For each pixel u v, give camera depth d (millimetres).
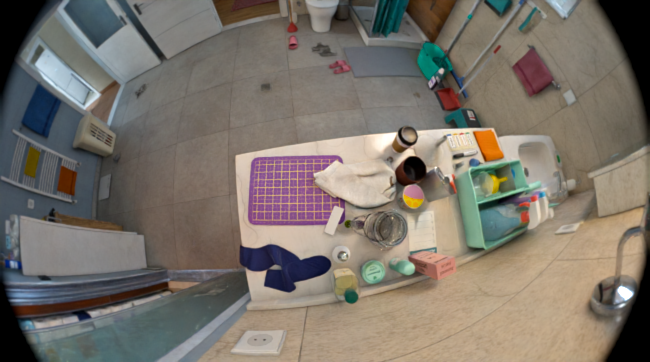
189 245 1365
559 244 258
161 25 1354
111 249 921
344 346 261
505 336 135
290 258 554
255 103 1660
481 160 639
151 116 1659
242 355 243
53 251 347
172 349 233
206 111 1649
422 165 557
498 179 570
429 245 565
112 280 693
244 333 320
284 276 522
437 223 583
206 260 1343
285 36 1901
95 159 1420
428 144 598
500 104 1172
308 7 1558
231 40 1911
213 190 1473
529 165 778
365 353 229
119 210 1405
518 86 911
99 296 527
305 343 287
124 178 1487
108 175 1470
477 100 1445
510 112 1085
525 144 699
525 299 180
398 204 595
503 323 163
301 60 1792
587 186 442
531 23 489
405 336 249
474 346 154
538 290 175
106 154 1505
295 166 617
